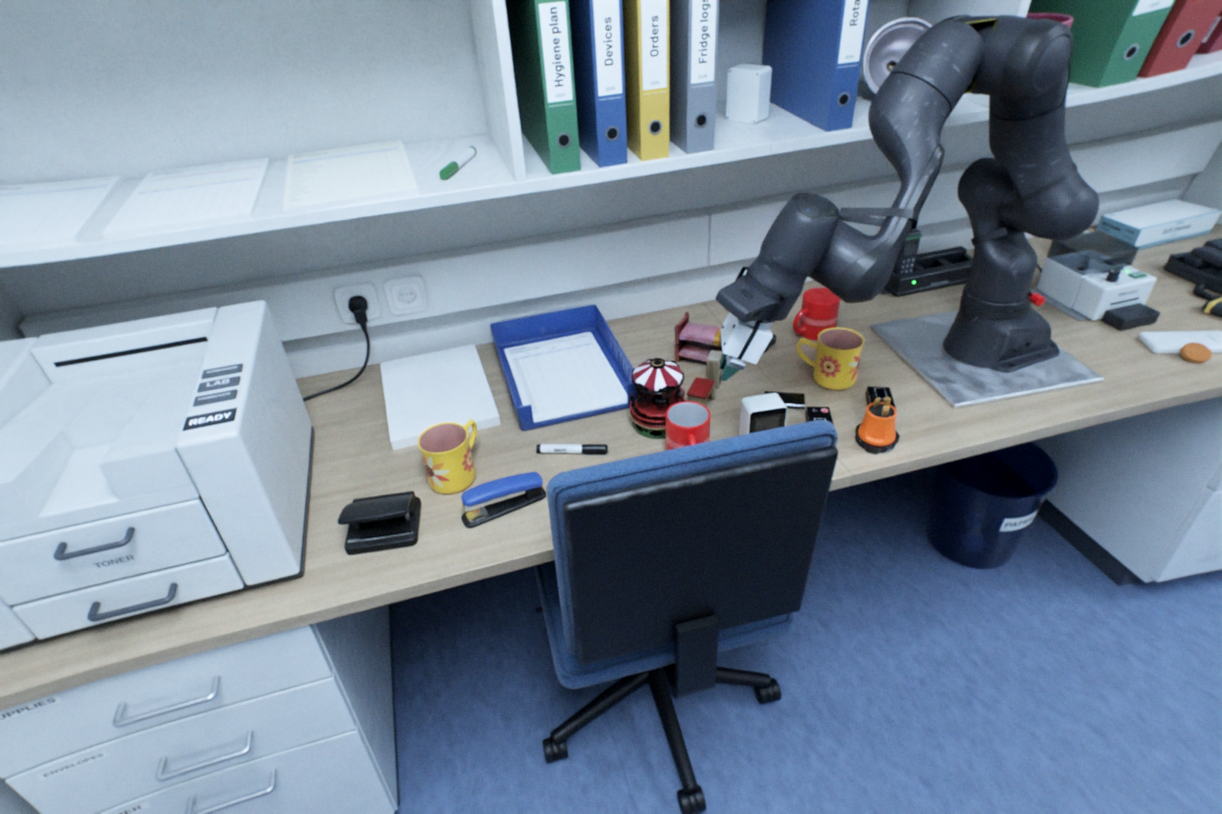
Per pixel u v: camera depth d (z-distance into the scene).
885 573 2.022
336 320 1.545
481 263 1.562
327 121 1.377
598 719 1.721
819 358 1.461
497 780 1.619
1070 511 2.034
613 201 1.619
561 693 1.780
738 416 1.422
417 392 1.516
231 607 1.112
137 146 1.316
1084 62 1.470
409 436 1.395
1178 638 1.825
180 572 1.063
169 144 1.327
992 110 1.236
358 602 1.113
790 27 1.392
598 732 1.695
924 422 1.376
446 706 1.771
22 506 0.942
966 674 1.762
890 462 1.291
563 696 1.773
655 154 1.271
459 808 1.575
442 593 2.050
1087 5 1.451
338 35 1.306
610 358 1.615
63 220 1.149
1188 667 1.767
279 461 1.143
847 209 1.117
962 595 1.949
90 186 1.282
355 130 1.398
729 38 1.496
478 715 1.747
